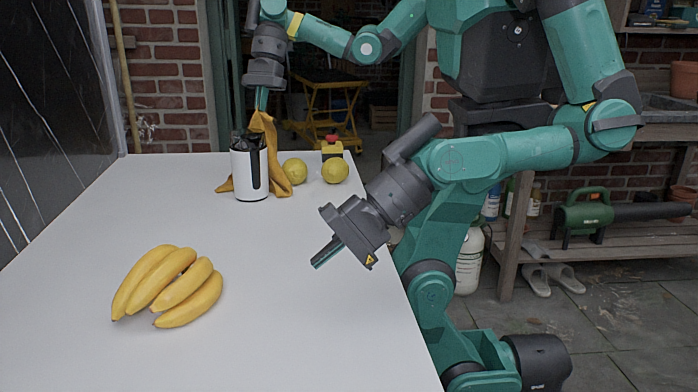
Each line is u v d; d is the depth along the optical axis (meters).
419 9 1.126
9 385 0.634
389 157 0.706
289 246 1.001
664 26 2.007
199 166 1.450
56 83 1.124
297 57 4.623
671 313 2.035
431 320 1.113
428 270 1.085
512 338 1.328
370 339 0.735
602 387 1.634
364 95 4.998
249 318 0.776
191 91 2.115
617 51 0.707
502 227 2.305
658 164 2.536
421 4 1.120
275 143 1.274
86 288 0.844
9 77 0.937
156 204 1.184
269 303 0.815
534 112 0.977
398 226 0.708
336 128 4.693
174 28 2.008
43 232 1.034
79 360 0.679
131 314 0.719
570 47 0.709
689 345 1.846
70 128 1.188
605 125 0.688
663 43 2.270
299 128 4.308
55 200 1.102
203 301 0.769
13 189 0.939
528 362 1.274
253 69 1.190
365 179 3.445
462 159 0.679
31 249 0.966
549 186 2.511
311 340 0.730
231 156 1.173
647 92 2.251
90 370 0.662
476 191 1.005
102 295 0.825
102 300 0.812
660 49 2.281
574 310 2.040
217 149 2.388
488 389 1.230
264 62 1.180
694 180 2.599
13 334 0.727
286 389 0.638
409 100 2.459
